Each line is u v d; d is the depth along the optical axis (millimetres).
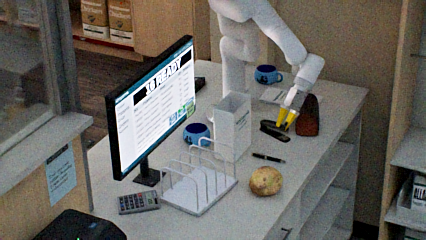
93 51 6036
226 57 3231
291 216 2813
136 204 2716
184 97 2862
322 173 3400
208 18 5544
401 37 3017
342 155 3522
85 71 5739
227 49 3207
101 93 5430
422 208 3411
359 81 3569
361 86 3576
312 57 2921
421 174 3597
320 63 2923
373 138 3673
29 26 6179
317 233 3451
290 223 2819
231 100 3019
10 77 5685
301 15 3553
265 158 2962
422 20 3265
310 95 3181
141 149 2651
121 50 5897
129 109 2522
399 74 3093
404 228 3717
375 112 3604
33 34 6256
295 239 2922
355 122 3540
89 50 6051
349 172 3681
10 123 5098
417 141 3422
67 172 2515
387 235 3597
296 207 2845
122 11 5728
